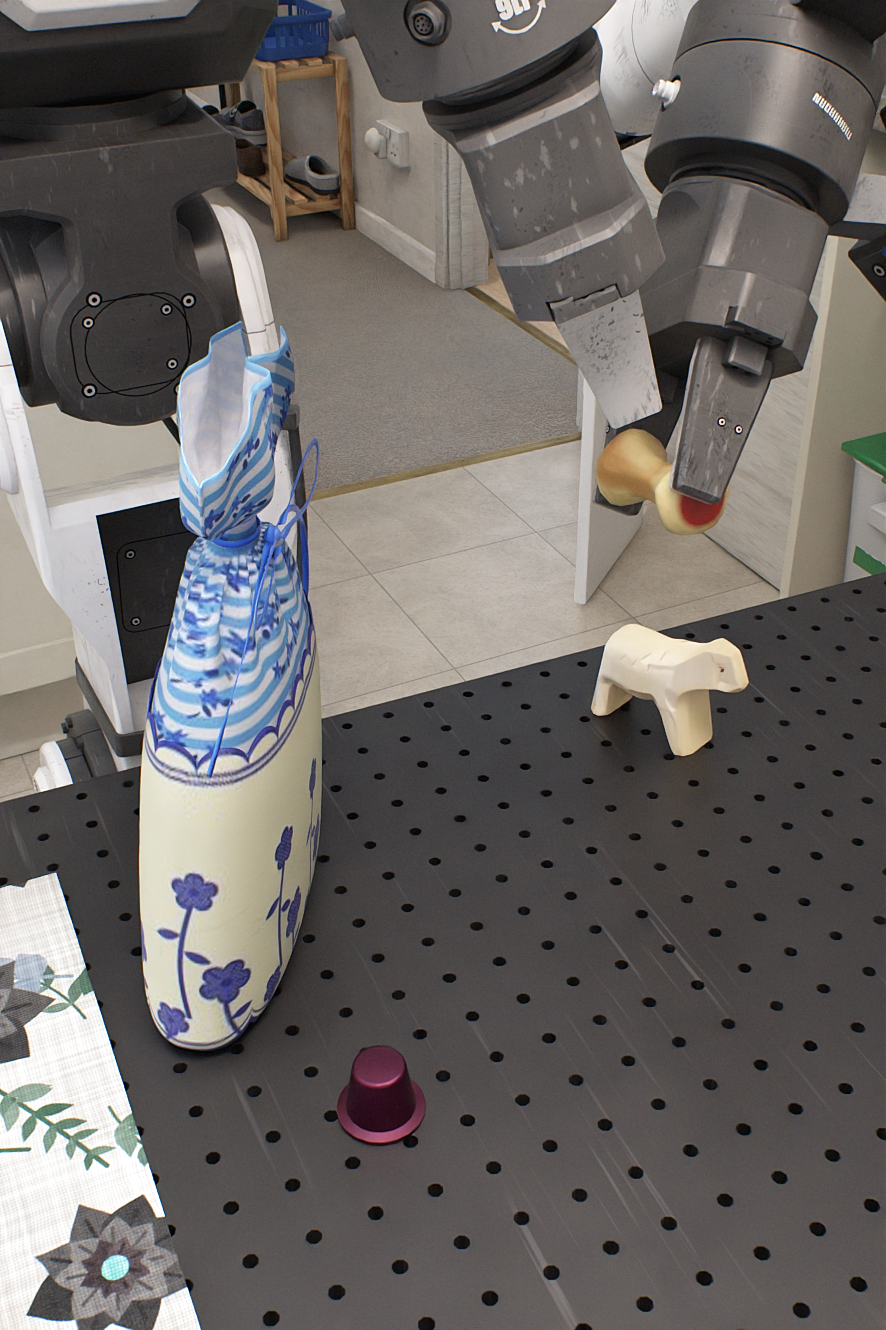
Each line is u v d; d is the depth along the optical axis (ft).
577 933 2.238
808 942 2.216
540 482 9.184
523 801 2.506
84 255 2.502
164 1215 1.825
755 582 8.125
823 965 2.176
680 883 2.329
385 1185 1.863
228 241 2.763
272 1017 2.103
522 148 1.550
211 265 2.708
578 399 9.782
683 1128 1.932
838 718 2.698
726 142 1.879
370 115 12.750
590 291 1.593
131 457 6.146
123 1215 1.825
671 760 2.597
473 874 2.352
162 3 2.250
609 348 1.734
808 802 2.495
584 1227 1.809
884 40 1.922
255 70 15.121
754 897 2.300
